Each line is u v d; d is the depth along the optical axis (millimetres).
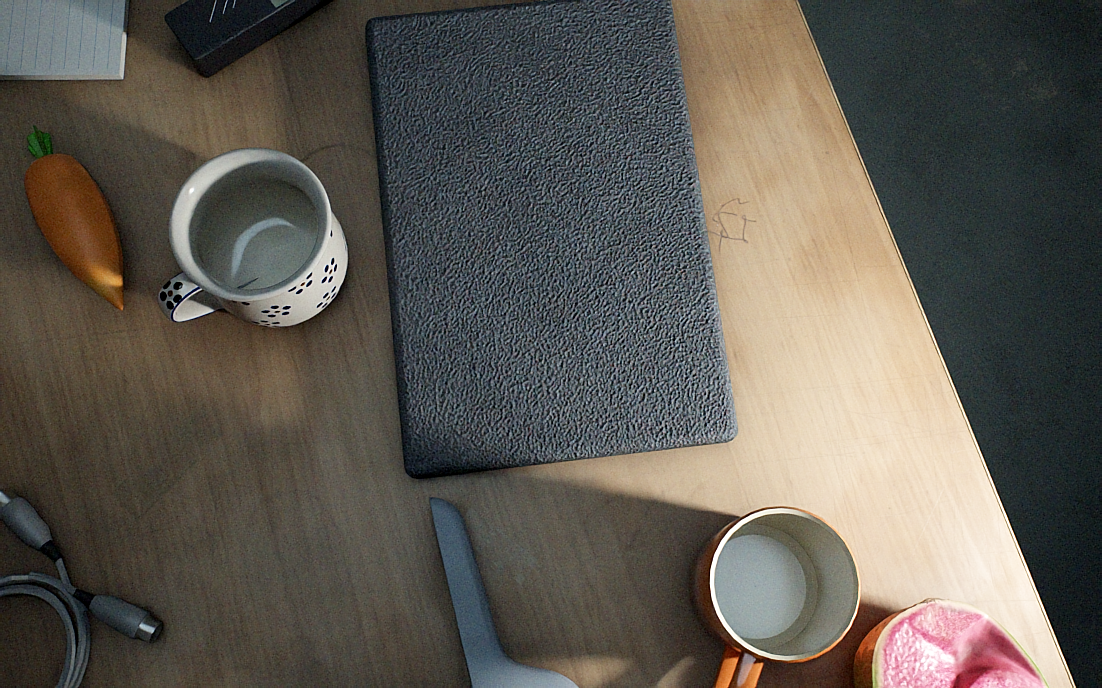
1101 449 1535
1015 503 1516
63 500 705
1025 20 1677
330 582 697
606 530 707
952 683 651
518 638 692
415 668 687
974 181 1618
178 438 715
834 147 768
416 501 709
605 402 705
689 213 734
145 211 749
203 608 692
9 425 715
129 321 732
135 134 761
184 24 750
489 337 713
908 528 711
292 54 776
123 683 682
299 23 781
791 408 727
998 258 1593
